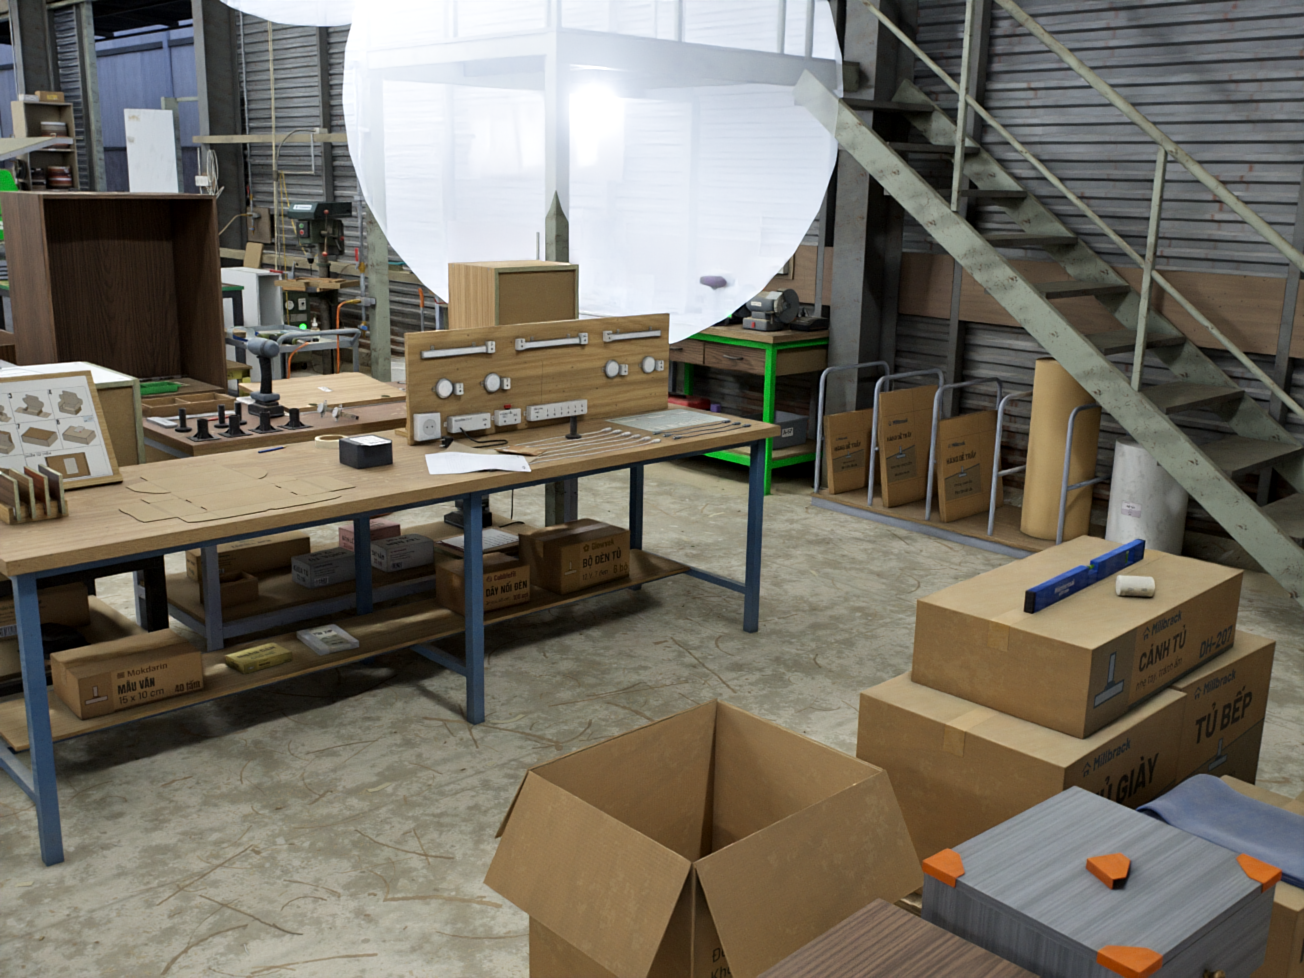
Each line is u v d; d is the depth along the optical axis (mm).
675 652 4482
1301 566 4588
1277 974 2276
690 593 5118
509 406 4273
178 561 5396
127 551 2980
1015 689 2707
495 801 3395
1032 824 2104
